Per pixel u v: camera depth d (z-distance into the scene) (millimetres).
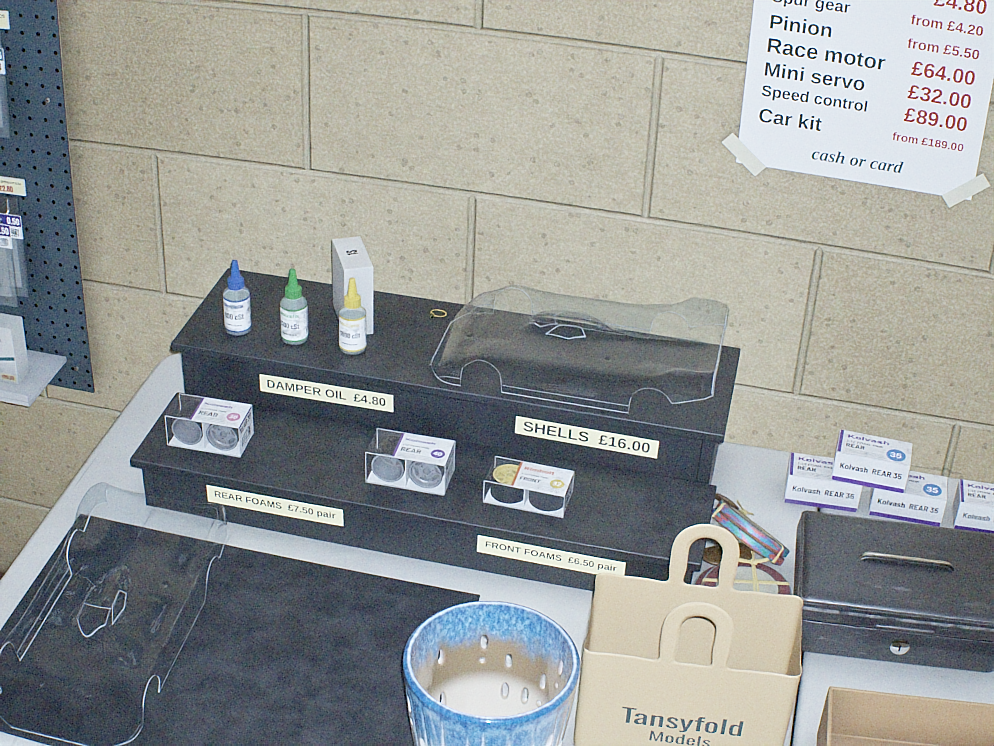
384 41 1922
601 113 1904
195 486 1827
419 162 2000
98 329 2272
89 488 1887
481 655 1520
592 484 1810
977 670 1654
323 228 2087
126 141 2088
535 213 1999
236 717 1573
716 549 1796
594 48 1863
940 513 1865
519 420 1835
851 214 1891
